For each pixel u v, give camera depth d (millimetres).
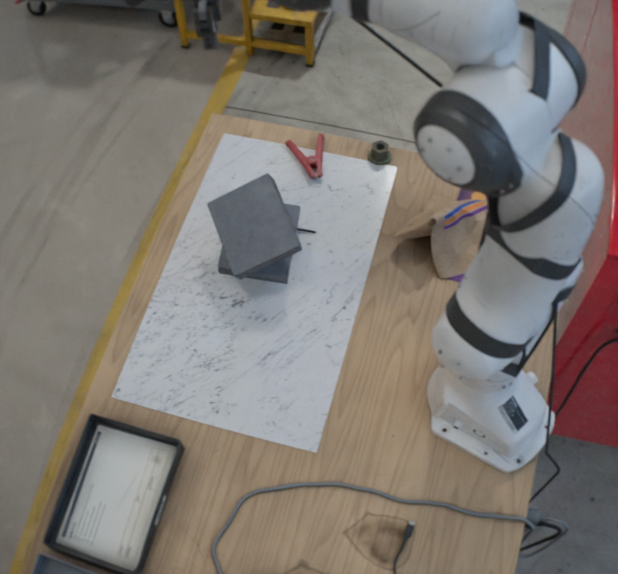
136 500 1206
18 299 2430
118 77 2918
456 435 1251
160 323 1368
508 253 840
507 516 1183
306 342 1347
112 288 2445
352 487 1216
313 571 1154
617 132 1417
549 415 1143
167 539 1180
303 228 1463
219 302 1388
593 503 2077
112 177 2667
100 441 1255
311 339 1350
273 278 1364
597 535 2030
